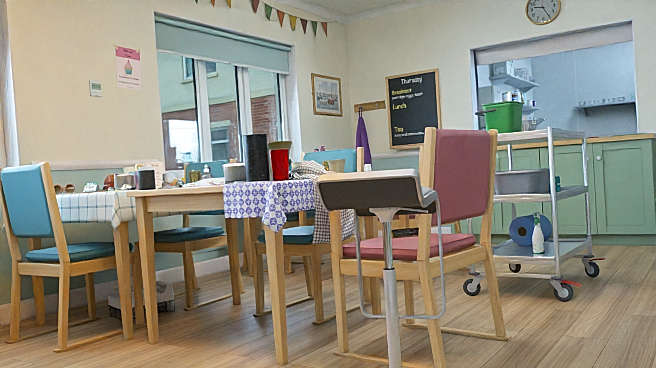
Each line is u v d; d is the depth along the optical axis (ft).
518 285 11.799
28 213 9.454
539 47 18.815
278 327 7.711
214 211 12.812
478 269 13.906
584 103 27.316
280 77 19.596
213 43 16.649
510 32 18.751
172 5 15.120
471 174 7.690
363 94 21.890
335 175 5.546
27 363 8.598
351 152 10.973
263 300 11.373
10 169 9.529
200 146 16.516
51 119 12.252
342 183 5.518
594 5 17.344
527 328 8.711
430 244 7.463
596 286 11.240
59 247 9.147
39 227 9.361
